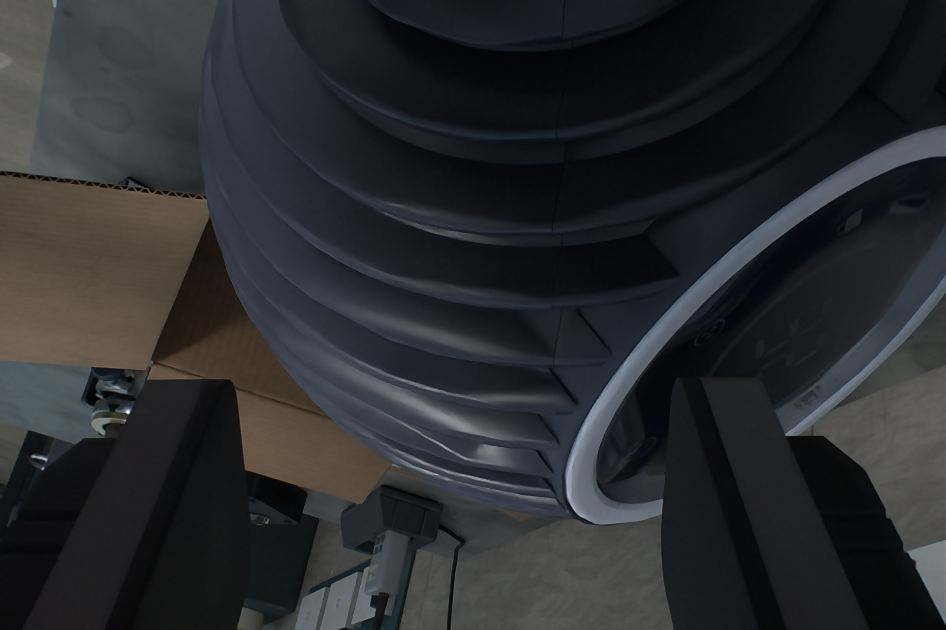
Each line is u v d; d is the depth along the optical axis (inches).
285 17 10.44
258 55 10.93
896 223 11.00
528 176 9.71
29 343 32.57
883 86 10.06
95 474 3.71
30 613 2.90
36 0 89.59
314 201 10.62
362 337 11.00
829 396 13.78
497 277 9.88
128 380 51.39
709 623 3.46
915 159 10.12
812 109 9.50
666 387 10.73
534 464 11.16
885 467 38.87
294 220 10.57
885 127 9.79
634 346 9.78
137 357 34.03
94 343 32.79
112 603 2.94
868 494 3.59
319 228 10.47
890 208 10.66
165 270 28.30
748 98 9.67
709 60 9.31
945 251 12.37
